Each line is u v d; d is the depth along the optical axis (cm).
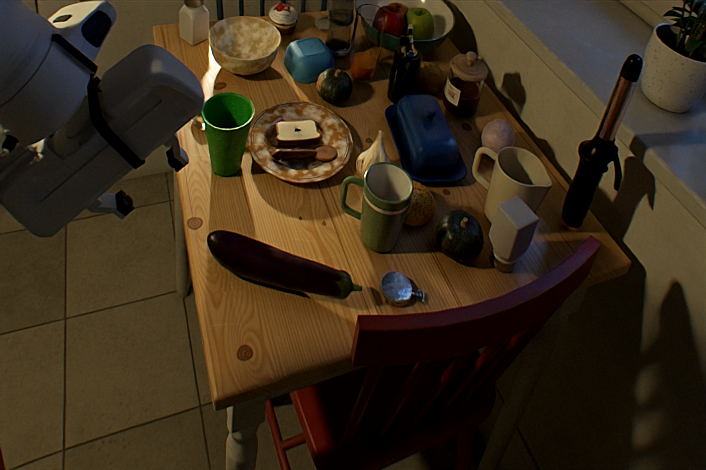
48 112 49.7
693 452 92.0
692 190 86.7
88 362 146.2
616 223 103.3
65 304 157.1
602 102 101.4
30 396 138.2
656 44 99.7
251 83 118.2
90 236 174.6
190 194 94.2
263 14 161.8
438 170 103.5
